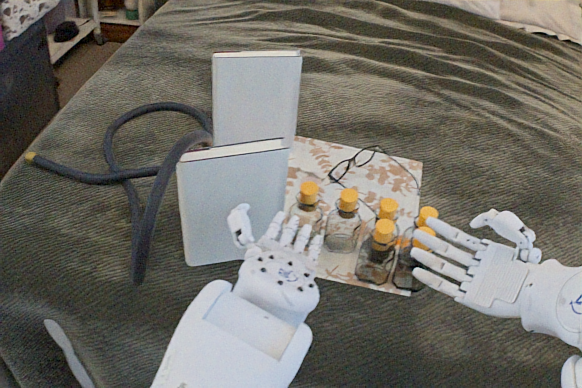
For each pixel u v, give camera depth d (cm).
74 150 103.1
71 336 88.1
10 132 179.2
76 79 229.5
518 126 120.4
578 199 102.8
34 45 180.6
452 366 73.7
